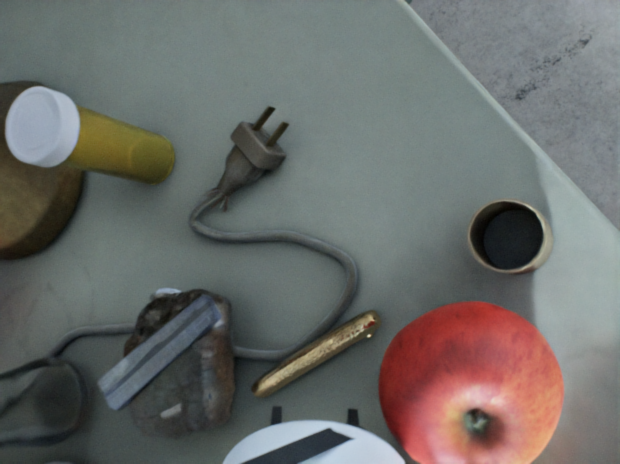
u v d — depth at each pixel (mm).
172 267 379
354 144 333
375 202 325
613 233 277
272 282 348
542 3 1071
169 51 393
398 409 246
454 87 312
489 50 1102
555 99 1049
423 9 1161
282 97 355
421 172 316
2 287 440
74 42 429
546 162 291
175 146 386
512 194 296
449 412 236
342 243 331
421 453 244
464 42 1123
